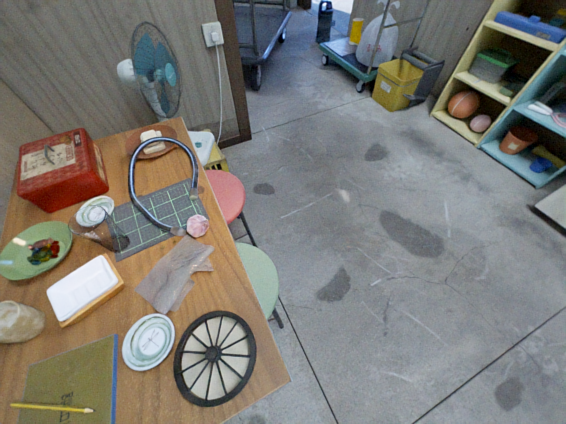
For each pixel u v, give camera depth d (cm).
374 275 111.6
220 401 40.4
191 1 99.4
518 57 146.3
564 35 111.3
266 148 162.6
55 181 61.0
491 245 119.5
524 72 146.4
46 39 89.3
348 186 142.5
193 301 52.3
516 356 92.9
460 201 135.1
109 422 40.2
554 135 144.9
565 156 144.0
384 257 116.6
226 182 92.8
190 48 111.4
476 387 87.6
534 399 85.5
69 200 65.8
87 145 68.9
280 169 151.2
